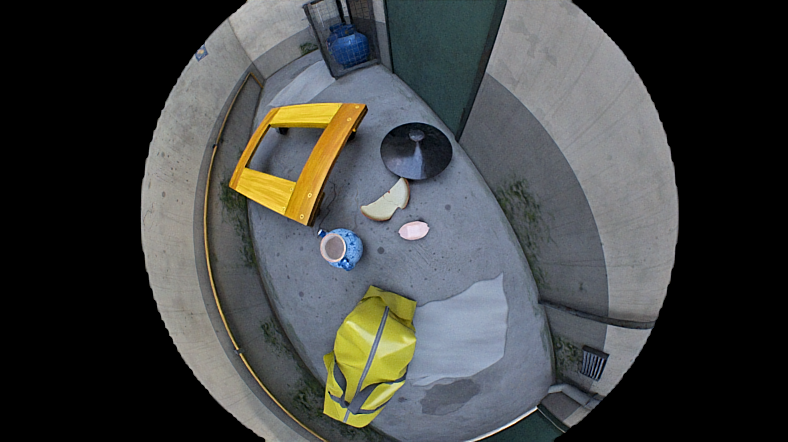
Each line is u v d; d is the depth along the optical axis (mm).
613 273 211
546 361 560
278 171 892
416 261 761
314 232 798
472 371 607
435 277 743
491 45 291
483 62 377
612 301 195
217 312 286
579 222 352
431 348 659
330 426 277
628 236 152
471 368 614
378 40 848
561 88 209
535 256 658
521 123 425
